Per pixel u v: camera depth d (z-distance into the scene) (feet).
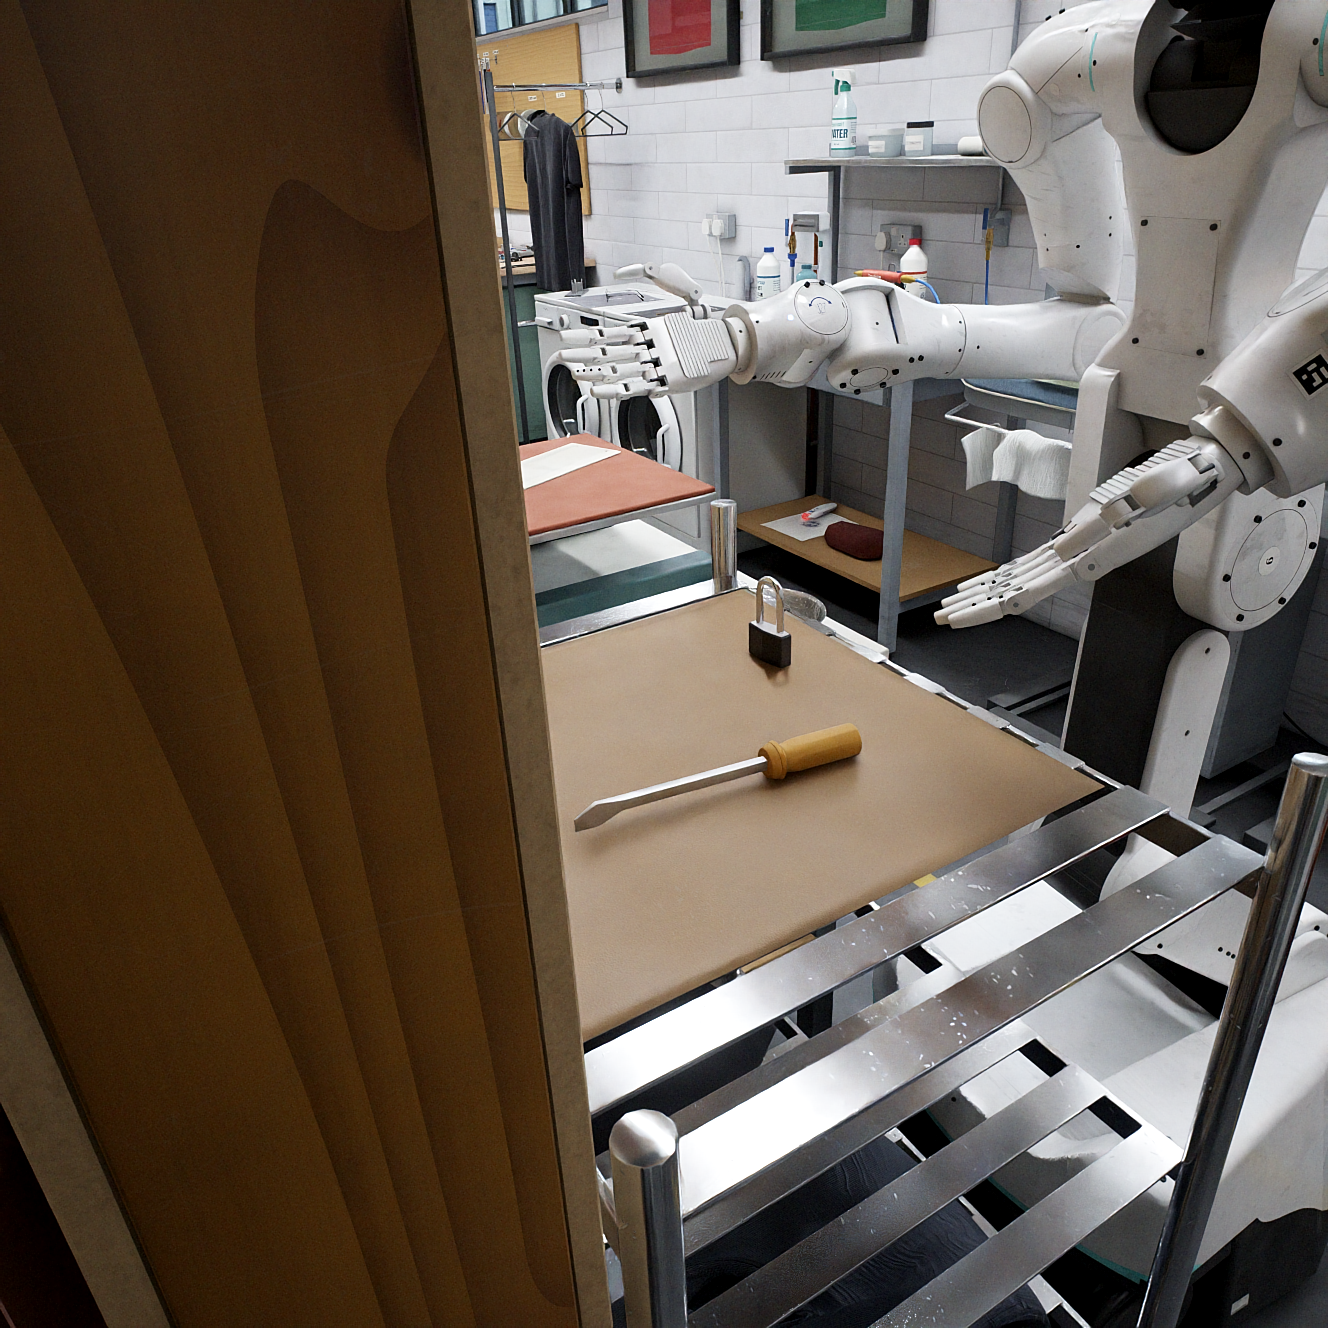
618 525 5.730
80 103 0.479
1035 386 7.765
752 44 12.080
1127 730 3.769
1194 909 1.847
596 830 2.119
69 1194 0.692
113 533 0.553
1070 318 3.816
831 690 2.603
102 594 0.561
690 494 4.613
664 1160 1.177
